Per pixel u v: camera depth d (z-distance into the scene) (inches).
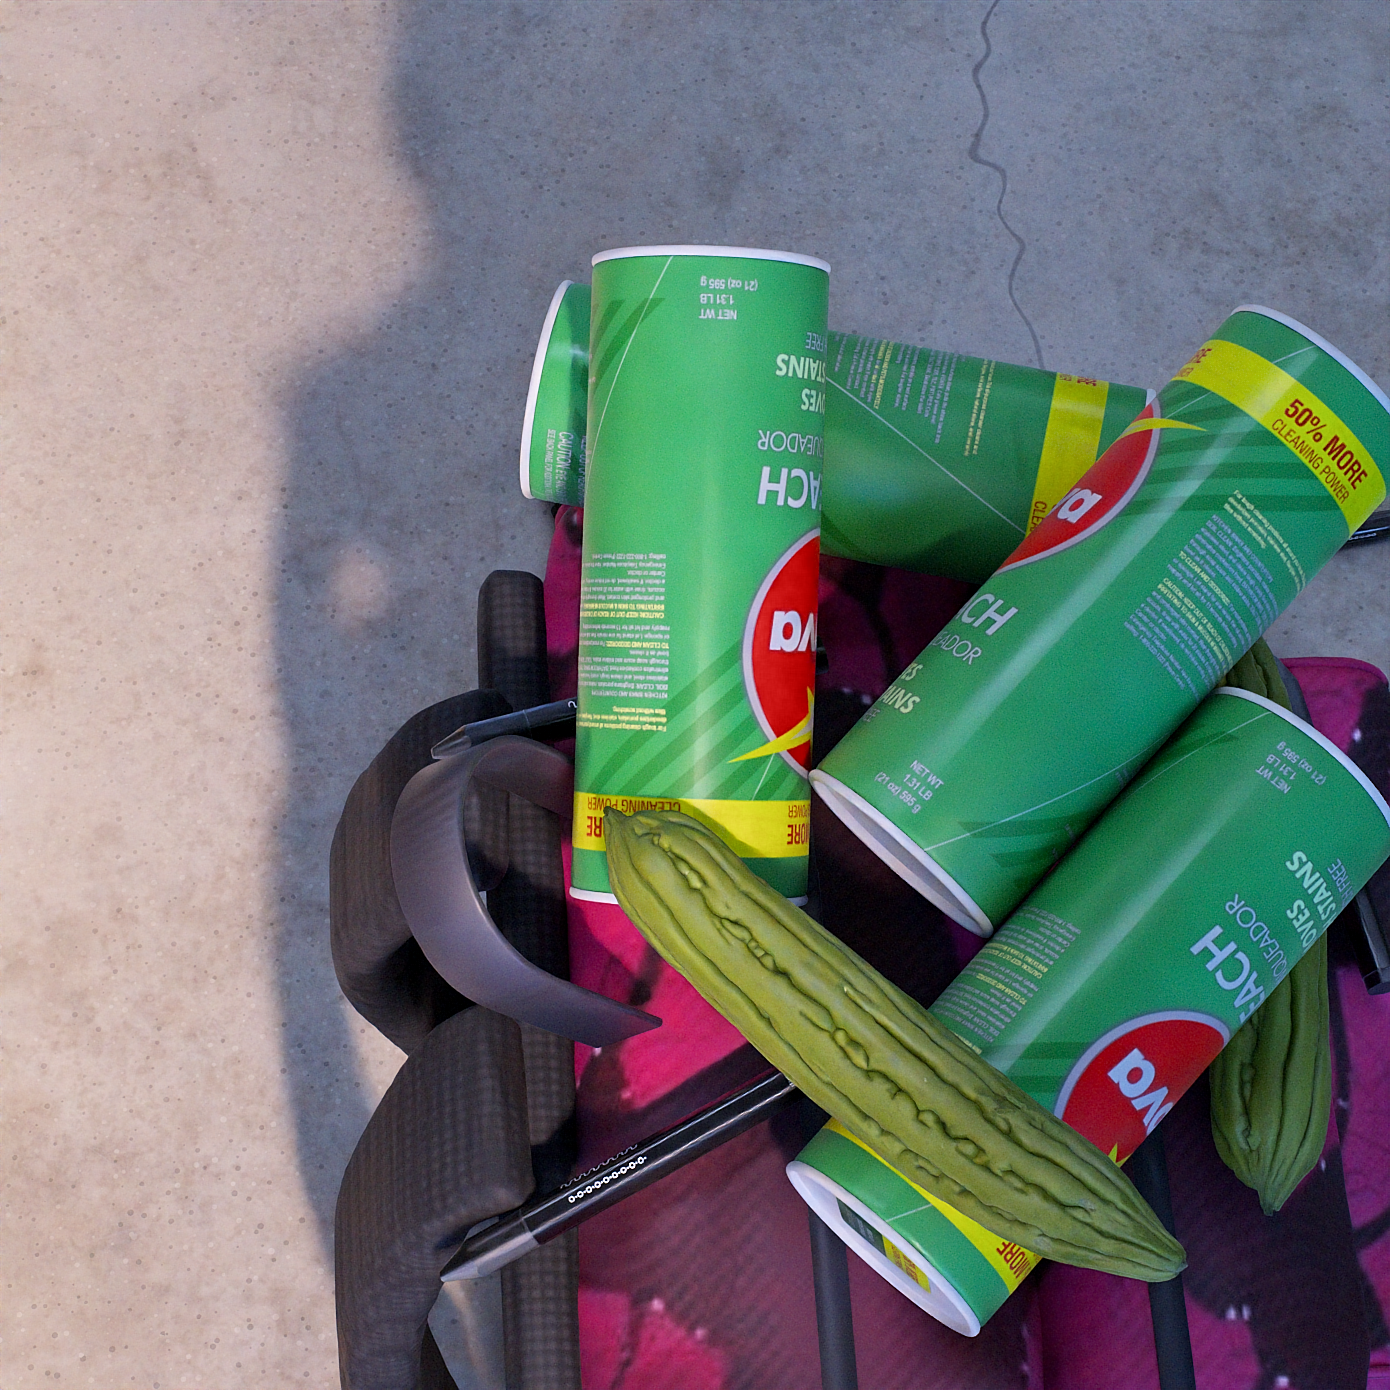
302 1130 53.01
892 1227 32.31
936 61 62.88
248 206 61.18
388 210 61.17
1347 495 34.24
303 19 63.17
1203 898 33.26
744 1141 35.45
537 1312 35.71
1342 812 33.68
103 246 60.74
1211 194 61.55
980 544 36.73
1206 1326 34.94
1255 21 63.41
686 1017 36.31
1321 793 33.62
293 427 59.01
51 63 62.62
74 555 57.77
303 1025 53.83
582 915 37.71
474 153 61.78
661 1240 35.24
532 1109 36.77
